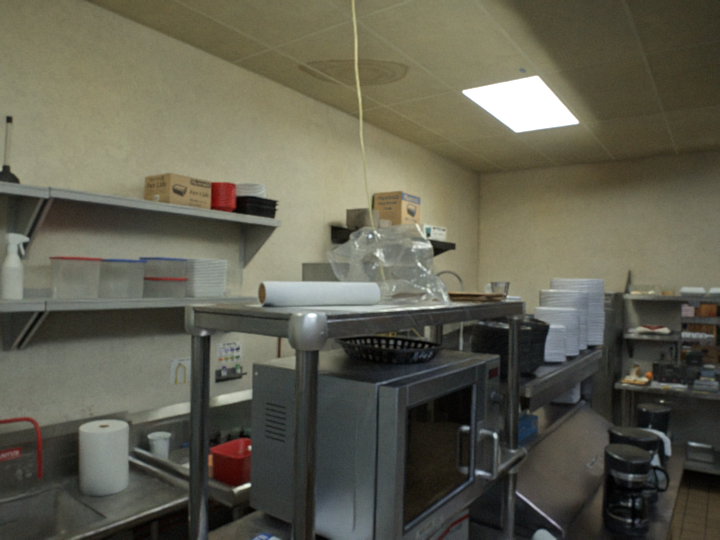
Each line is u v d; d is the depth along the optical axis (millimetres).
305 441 875
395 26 2720
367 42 2919
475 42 2877
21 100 2248
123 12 2593
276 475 1174
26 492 2207
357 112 4180
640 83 3358
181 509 2147
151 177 2655
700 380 4600
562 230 5808
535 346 2063
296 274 3746
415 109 4069
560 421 2687
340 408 1069
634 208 5365
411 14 2588
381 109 4092
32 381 2301
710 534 3619
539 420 2682
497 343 1939
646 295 4923
